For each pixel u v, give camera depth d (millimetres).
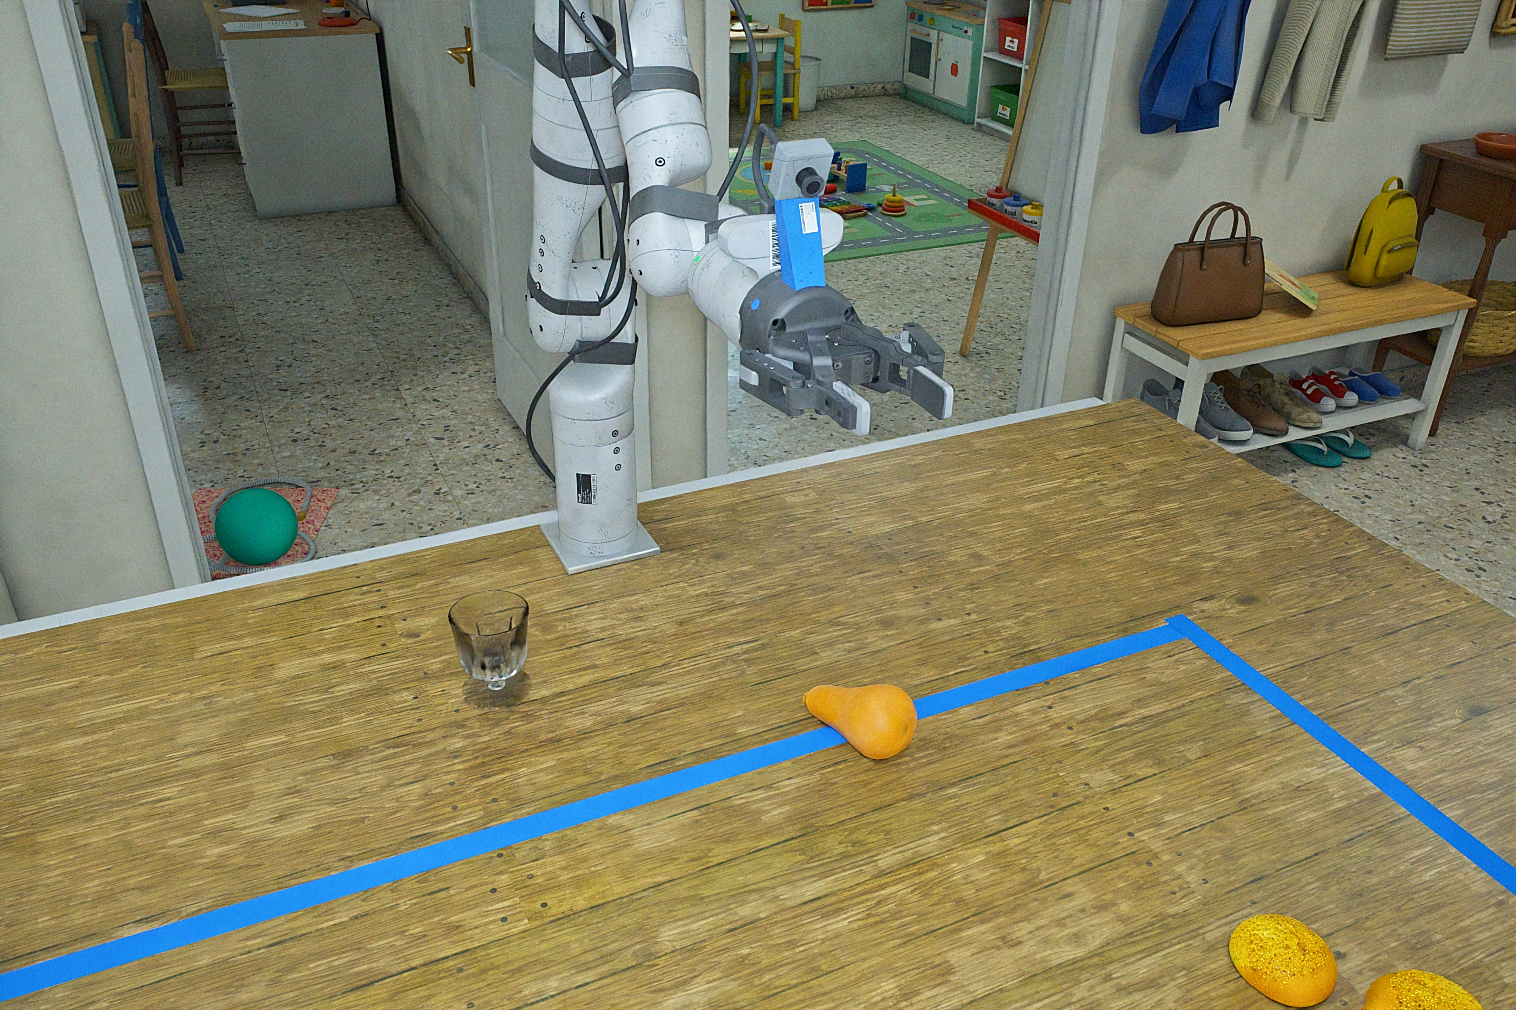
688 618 1330
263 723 1166
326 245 4992
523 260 3227
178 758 1122
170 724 1162
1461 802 1110
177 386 3802
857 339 820
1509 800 1114
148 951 936
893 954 950
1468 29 3283
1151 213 3214
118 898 980
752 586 1387
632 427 1377
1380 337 3312
